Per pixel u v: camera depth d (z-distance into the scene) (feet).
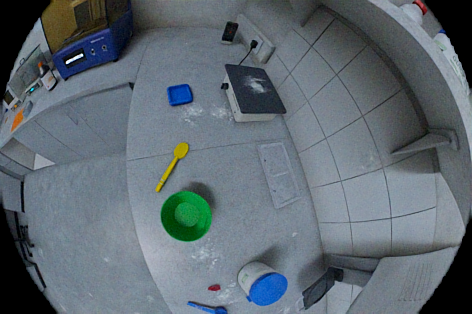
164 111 1.357
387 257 0.479
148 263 0.797
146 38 1.707
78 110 1.250
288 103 1.743
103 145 2.522
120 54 1.402
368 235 0.806
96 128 1.899
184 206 1.099
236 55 2.181
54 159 1.628
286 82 1.681
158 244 0.908
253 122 1.692
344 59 0.858
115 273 1.967
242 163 1.447
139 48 1.566
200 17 2.107
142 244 0.851
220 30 2.502
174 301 0.698
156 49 1.663
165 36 1.864
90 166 2.843
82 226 2.048
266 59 1.889
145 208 0.985
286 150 1.712
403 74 0.368
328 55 0.999
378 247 0.655
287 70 1.603
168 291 0.734
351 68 0.830
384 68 0.531
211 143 1.412
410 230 0.374
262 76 1.602
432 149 0.273
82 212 2.225
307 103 1.452
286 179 1.544
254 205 1.327
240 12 2.185
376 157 0.797
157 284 0.732
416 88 0.266
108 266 1.963
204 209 1.085
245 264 1.072
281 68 1.692
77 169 2.557
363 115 0.871
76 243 1.647
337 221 1.205
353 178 1.037
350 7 0.301
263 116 1.559
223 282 0.938
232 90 1.482
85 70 1.069
